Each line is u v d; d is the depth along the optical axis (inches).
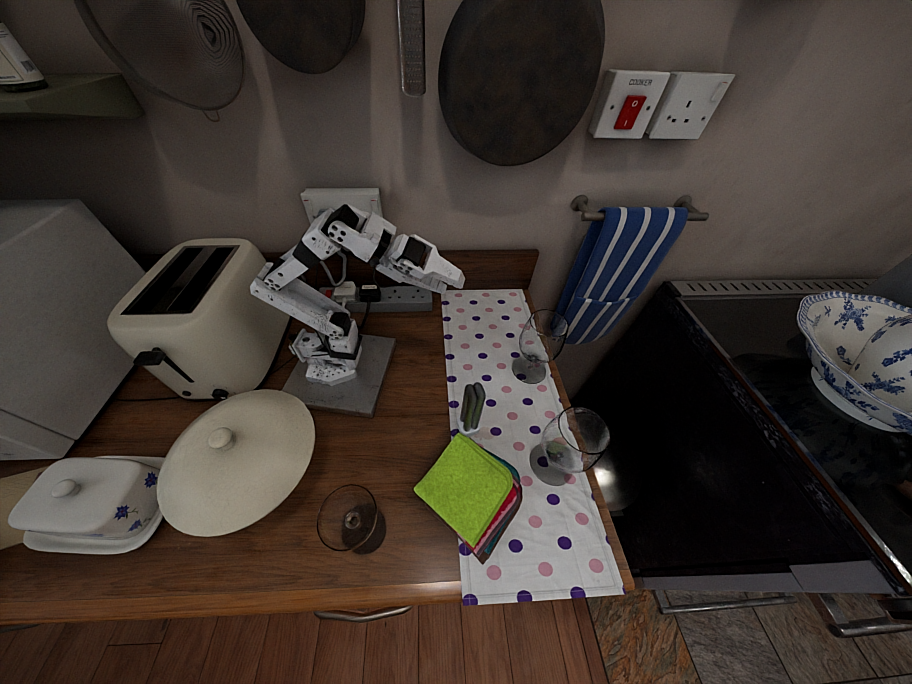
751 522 22.15
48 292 17.51
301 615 40.01
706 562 26.02
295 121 19.11
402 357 24.38
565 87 15.89
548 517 17.01
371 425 20.50
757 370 23.20
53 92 13.62
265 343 22.18
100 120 18.47
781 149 21.71
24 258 16.44
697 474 26.71
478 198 23.59
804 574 18.98
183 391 19.99
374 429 20.32
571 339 32.99
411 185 22.58
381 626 39.47
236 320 19.01
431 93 18.35
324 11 12.66
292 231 24.99
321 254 13.74
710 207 25.05
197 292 19.25
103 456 18.12
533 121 17.28
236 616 39.77
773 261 29.88
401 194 23.06
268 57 16.71
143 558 15.41
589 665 37.41
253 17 12.70
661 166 22.32
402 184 22.49
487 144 18.29
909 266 24.37
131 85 17.28
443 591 14.84
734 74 18.22
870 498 17.19
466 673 36.81
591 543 16.22
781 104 19.53
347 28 13.16
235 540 16.04
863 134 21.10
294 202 23.13
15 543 15.56
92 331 19.84
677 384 28.71
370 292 26.28
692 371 27.02
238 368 19.64
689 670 37.20
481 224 25.34
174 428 20.07
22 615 13.84
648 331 32.38
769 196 24.50
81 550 15.04
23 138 18.93
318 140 20.00
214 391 19.81
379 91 18.15
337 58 14.05
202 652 37.46
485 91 15.91
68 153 19.74
